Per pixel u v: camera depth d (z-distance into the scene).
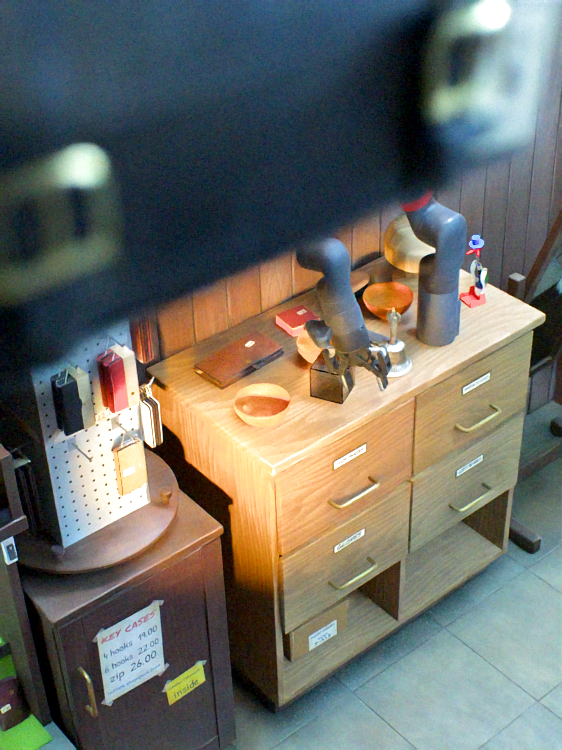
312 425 2.606
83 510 2.416
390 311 2.688
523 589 3.388
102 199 0.267
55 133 0.255
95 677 2.498
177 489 2.563
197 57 0.273
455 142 0.335
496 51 0.334
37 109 0.250
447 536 3.429
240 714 3.075
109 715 2.585
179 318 2.800
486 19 0.322
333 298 2.392
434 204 2.690
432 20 0.326
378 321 2.918
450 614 3.324
